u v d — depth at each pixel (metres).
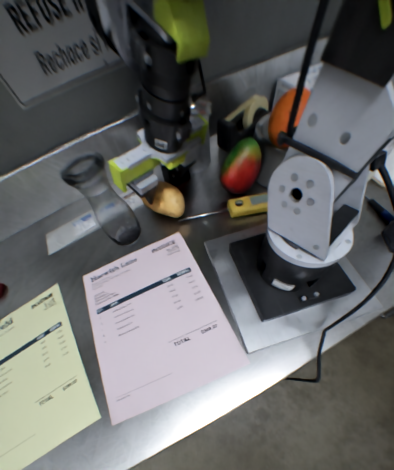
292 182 0.131
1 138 0.291
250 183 0.314
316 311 0.232
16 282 0.347
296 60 0.381
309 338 0.232
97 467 0.210
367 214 0.290
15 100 0.266
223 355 0.239
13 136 0.296
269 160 0.301
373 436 0.849
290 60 0.376
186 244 0.317
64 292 0.318
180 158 0.239
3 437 0.238
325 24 0.362
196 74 0.343
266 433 0.923
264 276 0.237
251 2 0.293
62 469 0.214
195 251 0.309
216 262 0.281
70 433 0.228
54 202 0.396
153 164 0.238
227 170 0.297
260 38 0.338
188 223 0.336
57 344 0.280
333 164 0.106
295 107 0.096
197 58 0.149
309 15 0.339
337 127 0.094
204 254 0.304
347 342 1.027
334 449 0.854
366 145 0.091
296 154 0.119
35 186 0.355
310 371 1.001
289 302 0.227
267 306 0.229
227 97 0.385
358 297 0.231
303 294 0.228
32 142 0.314
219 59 0.339
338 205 0.169
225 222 0.324
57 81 0.270
